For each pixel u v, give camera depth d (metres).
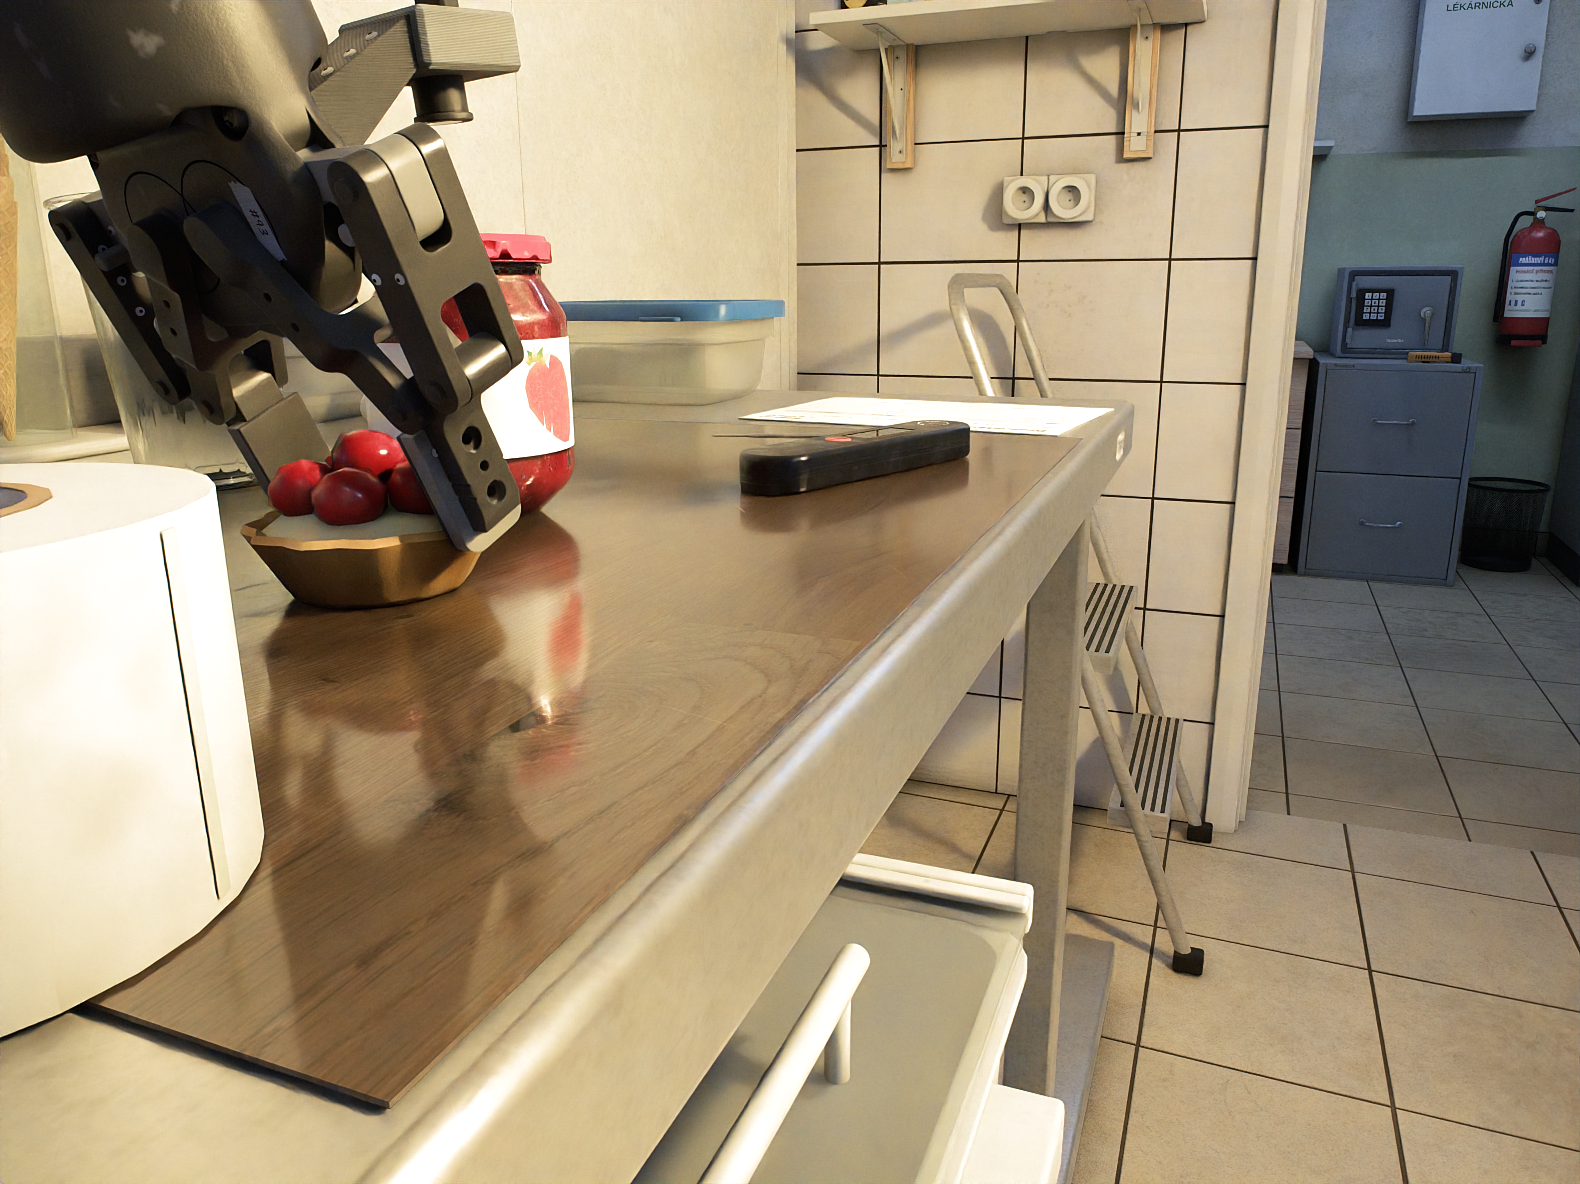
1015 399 0.836
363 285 1.002
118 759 0.135
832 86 1.964
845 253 2.027
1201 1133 1.295
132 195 0.274
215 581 0.155
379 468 0.307
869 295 2.029
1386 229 3.915
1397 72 3.790
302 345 0.265
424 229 0.242
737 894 0.183
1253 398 1.817
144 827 0.139
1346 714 2.545
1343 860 1.904
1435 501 3.546
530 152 1.215
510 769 0.200
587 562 0.349
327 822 0.181
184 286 0.279
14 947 0.127
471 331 0.270
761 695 0.235
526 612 0.296
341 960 0.143
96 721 0.131
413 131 0.239
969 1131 0.399
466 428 0.284
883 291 2.018
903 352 2.031
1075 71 1.812
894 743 0.268
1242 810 2.043
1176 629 1.967
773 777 0.203
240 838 0.160
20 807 0.125
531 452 0.395
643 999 0.154
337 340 0.261
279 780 0.196
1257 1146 1.273
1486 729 2.449
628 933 0.154
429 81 0.313
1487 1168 1.233
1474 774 2.227
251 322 0.282
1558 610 3.323
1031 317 1.932
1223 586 1.919
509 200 1.189
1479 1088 1.357
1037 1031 0.921
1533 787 2.166
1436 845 1.949
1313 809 2.090
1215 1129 1.301
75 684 0.129
